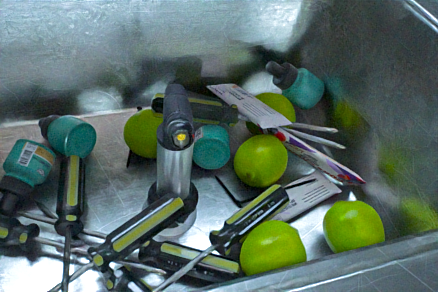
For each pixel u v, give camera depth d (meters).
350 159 0.539
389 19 0.433
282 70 0.548
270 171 0.483
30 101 0.542
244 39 0.570
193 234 0.472
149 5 0.490
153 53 0.543
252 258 0.403
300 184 0.515
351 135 0.529
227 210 0.499
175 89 0.407
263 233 0.411
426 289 0.198
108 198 0.494
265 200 0.456
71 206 0.436
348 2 0.494
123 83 0.565
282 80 0.545
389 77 0.446
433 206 0.413
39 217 0.448
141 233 0.411
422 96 0.405
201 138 0.506
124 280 0.401
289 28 0.579
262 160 0.480
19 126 0.559
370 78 0.476
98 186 0.505
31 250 0.439
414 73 0.411
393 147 0.456
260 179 0.487
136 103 0.599
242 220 0.434
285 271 0.198
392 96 0.446
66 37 0.489
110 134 0.566
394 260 0.209
